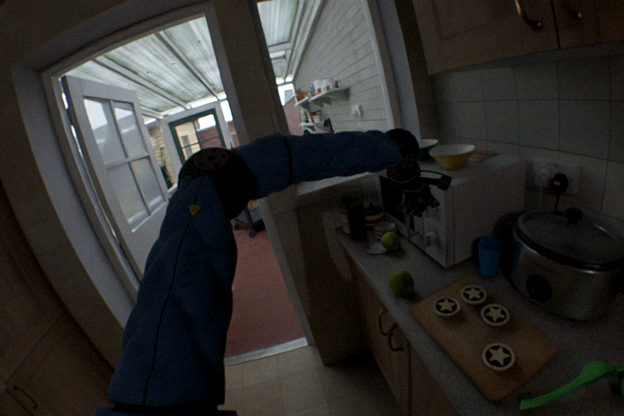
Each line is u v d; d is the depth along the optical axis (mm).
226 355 1624
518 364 347
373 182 1124
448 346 445
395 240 831
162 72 2514
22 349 640
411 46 982
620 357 254
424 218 734
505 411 293
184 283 177
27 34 632
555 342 360
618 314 326
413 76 1022
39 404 592
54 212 868
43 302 850
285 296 2152
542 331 396
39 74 830
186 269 185
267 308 2048
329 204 1113
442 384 402
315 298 1241
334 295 1259
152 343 141
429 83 1045
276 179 314
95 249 1082
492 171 620
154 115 3784
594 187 471
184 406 124
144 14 862
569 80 461
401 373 786
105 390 997
